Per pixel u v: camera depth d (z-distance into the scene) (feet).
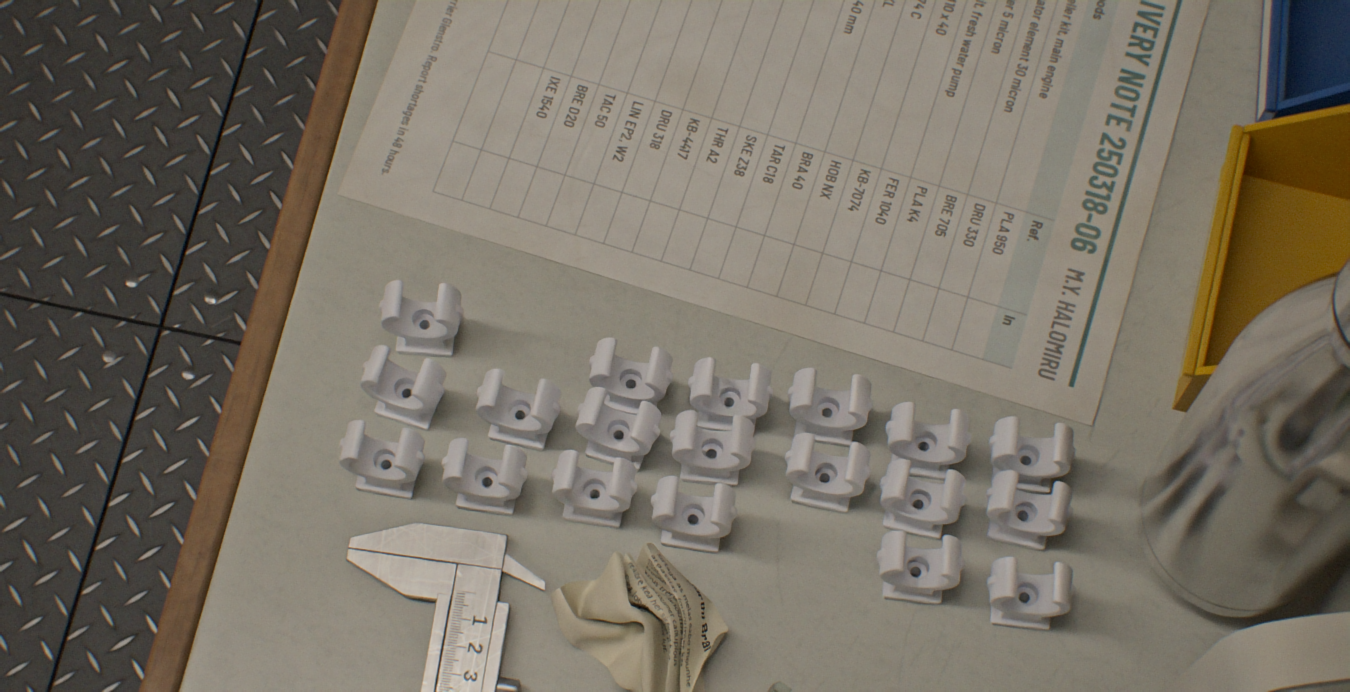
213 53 6.319
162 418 5.963
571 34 3.106
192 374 6.002
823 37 3.108
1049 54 3.102
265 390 2.943
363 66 3.092
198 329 6.047
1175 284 2.994
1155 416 2.933
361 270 2.992
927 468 2.891
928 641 2.832
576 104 3.071
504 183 3.032
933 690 2.812
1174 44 3.108
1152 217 3.026
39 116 6.251
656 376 2.824
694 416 2.804
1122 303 2.981
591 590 2.836
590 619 2.833
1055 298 2.983
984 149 3.054
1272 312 2.360
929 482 2.901
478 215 3.016
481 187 3.029
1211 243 2.881
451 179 3.033
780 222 3.016
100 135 6.233
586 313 2.974
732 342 2.962
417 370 2.946
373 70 3.090
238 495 2.889
